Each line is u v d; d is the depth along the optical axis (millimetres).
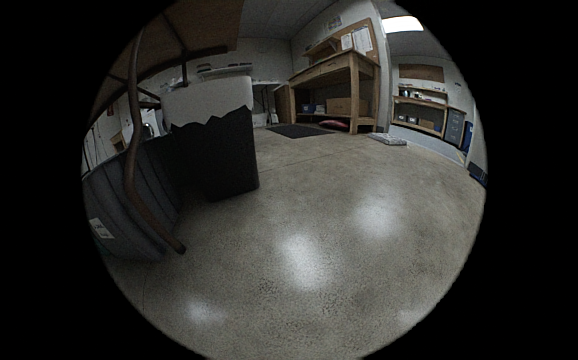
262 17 1048
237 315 96
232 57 1829
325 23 1003
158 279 105
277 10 884
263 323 88
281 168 547
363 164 514
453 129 803
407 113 2203
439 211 174
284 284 152
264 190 408
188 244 213
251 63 1906
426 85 1241
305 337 63
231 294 130
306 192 379
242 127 292
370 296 99
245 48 1813
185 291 110
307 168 525
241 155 329
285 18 1132
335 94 1685
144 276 90
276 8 827
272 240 238
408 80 1687
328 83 1536
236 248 219
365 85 1136
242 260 195
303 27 1429
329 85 1672
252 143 332
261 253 210
